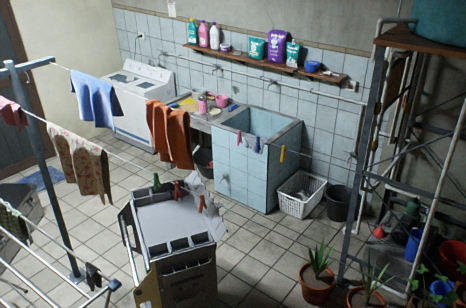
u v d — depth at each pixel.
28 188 3.731
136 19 4.722
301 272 3.059
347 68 3.397
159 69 4.751
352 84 3.392
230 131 3.705
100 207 4.041
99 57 4.966
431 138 3.226
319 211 3.963
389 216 3.395
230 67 4.167
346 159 3.792
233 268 3.349
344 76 3.377
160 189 2.611
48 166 4.665
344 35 3.291
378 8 3.046
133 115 4.724
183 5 4.194
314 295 2.954
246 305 3.042
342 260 3.073
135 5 4.630
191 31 4.104
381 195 3.734
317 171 4.063
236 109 4.141
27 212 3.666
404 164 3.462
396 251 3.067
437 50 2.019
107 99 2.260
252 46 3.742
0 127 4.266
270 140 3.547
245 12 3.770
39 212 3.866
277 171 3.789
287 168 3.949
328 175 4.004
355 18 3.180
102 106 2.349
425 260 3.213
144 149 4.917
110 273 3.319
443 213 3.443
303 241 3.611
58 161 4.771
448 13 2.008
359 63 3.316
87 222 3.853
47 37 4.387
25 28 4.182
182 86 4.742
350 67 3.377
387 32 2.280
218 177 4.096
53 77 4.580
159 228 2.333
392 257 3.029
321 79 3.587
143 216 2.425
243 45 3.946
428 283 3.215
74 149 1.755
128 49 5.051
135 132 4.855
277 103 3.998
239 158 3.779
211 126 3.823
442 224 3.493
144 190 2.570
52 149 4.811
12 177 4.498
